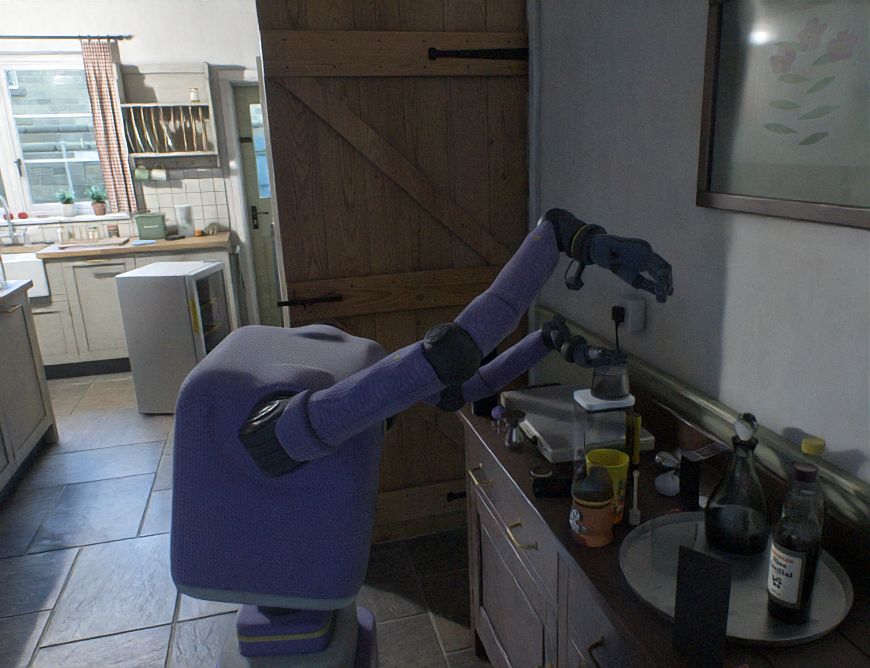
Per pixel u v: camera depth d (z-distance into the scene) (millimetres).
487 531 1894
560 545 1286
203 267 4194
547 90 2319
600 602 1138
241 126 5573
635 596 1129
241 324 5742
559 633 1409
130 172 5141
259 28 2170
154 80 5092
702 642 972
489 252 2572
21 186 5213
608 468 1300
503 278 1069
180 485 1194
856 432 1210
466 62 2365
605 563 1219
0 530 2985
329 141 2320
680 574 971
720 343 1556
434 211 2470
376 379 1037
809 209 1227
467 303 2599
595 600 1157
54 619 2402
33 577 2644
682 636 993
